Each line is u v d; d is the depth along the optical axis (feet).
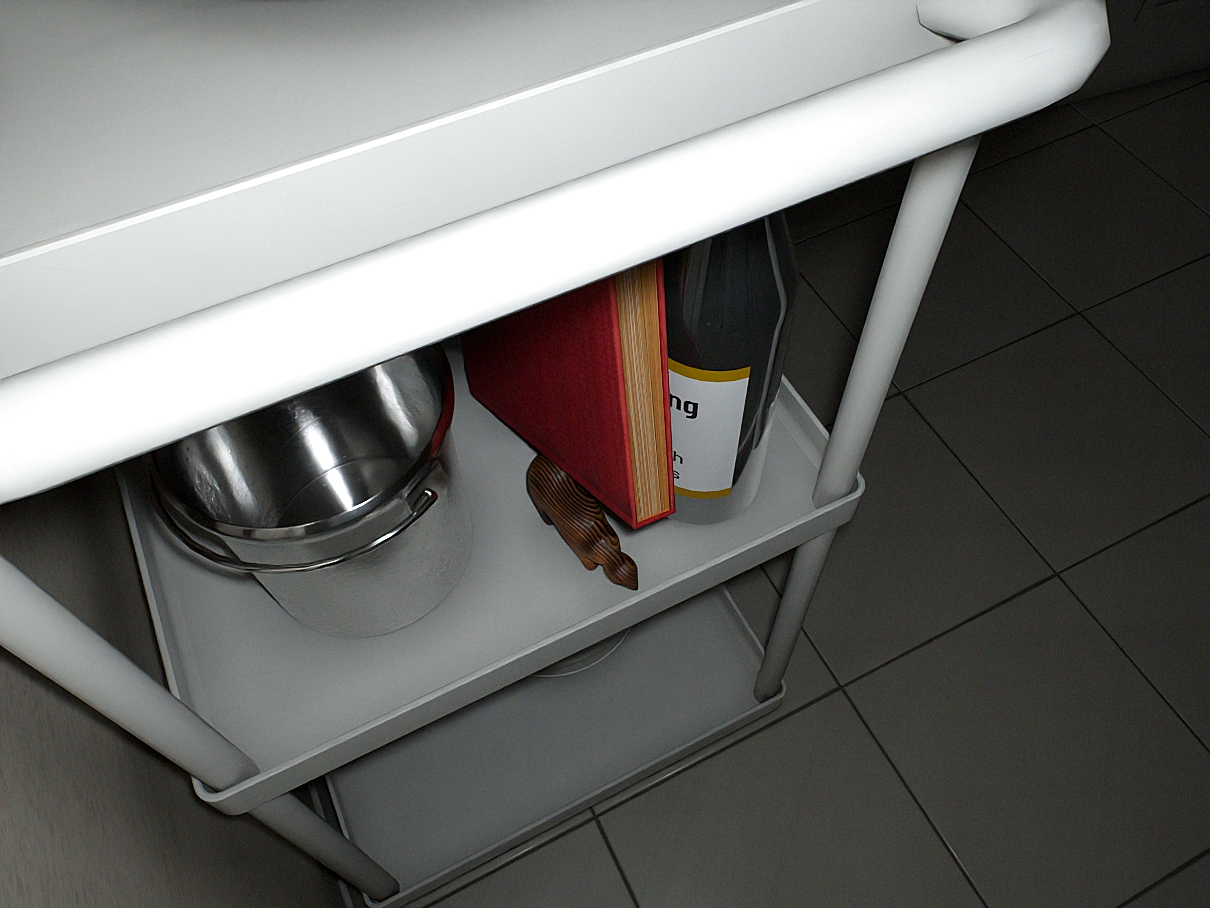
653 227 0.645
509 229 0.619
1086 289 4.452
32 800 1.218
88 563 1.801
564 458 1.712
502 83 0.935
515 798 2.784
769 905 3.031
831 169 0.682
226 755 1.533
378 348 0.608
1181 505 3.803
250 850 2.039
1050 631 3.521
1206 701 3.365
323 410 1.866
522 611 1.831
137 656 1.850
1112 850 3.102
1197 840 3.115
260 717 1.728
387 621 1.762
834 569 3.678
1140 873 3.063
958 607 3.581
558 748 2.861
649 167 0.646
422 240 0.616
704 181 0.648
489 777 2.819
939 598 3.603
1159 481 3.866
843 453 1.749
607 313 1.375
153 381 0.562
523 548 1.907
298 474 1.947
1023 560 3.684
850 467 1.783
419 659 1.782
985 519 3.787
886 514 3.809
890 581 3.646
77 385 0.555
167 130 0.905
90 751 1.452
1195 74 5.313
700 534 1.916
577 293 1.440
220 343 0.573
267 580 1.626
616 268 0.656
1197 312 4.357
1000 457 3.946
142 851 1.485
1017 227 4.687
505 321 1.744
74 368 0.560
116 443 0.568
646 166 0.648
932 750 3.289
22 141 0.900
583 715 2.915
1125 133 5.053
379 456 2.018
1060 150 4.991
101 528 1.970
